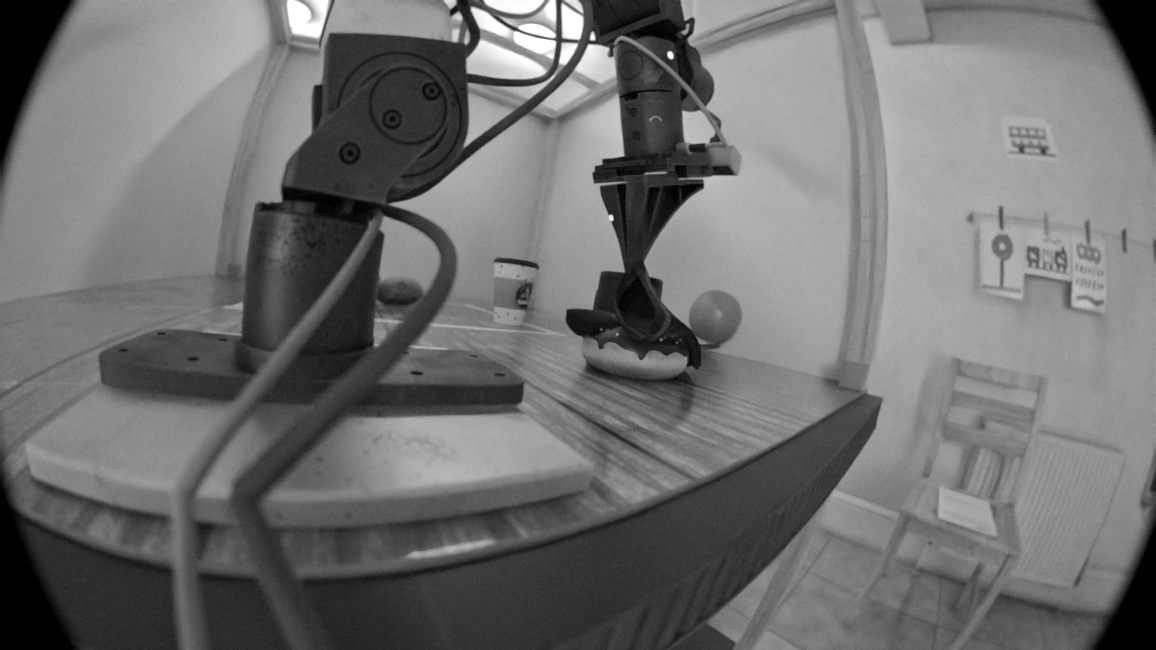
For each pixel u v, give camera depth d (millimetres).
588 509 98
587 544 85
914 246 1056
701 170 297
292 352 62
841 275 474
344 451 81
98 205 135
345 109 90
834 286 484
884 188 382
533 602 61
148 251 297
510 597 62
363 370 61
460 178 1084
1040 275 540
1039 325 568
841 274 474
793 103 530
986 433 631
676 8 224
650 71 244
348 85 93
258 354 91
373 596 51
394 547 64
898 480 1023
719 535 93
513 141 1171
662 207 309
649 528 96
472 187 1115
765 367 519
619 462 135
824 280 499
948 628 447
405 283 618
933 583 691
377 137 101
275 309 95
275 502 53
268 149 693
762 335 589
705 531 95
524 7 1655
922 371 1012
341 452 80
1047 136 412
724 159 318
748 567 111
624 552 83
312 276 101
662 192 303
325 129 87
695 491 122
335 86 90
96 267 154
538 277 1266
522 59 2251
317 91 117
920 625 526
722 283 666
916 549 855
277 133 698
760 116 592
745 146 625
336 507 62
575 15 1711
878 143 380
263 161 692
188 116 314
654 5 217
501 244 1213
